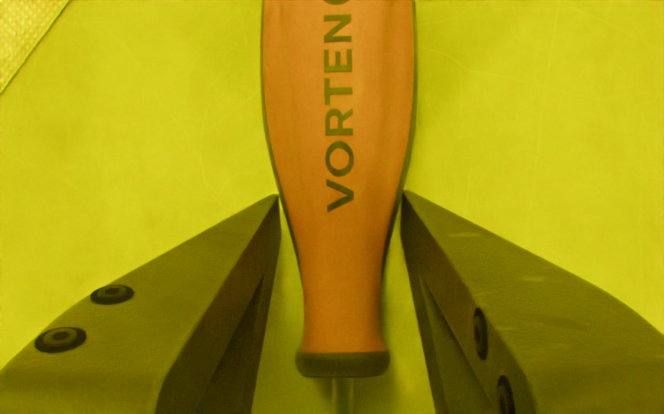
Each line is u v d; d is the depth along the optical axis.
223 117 0.159
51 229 0.158
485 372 0.089
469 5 0.159
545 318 0.085
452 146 0.155
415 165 0.155
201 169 0.157
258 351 0.129
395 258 0.153
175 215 0.156
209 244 0.114
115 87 0.161
